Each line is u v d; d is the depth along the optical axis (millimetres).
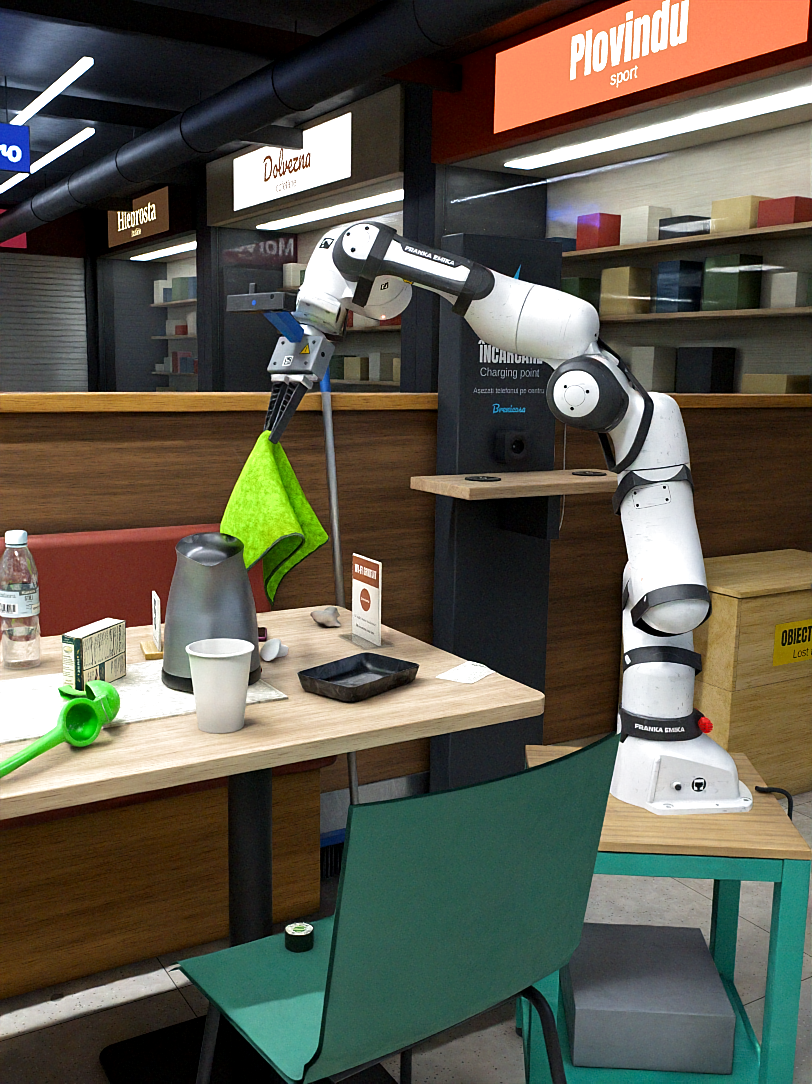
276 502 1645
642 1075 1644
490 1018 2029
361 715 1486
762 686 2977
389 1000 1127
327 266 1733
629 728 1665
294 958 1405
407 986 1132
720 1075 1647
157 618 1743
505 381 2766
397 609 2842
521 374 2790
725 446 3400
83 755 1317
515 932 1207
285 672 1687
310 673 1611
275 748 1356
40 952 2086
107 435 2372
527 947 1235
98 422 2358
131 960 2189
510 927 1197
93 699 1433
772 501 3556
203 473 2503
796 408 3549
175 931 2232
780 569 3198
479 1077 1860
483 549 2810
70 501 2352
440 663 1754
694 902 2486
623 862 1537
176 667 1561
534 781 1140
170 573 2414
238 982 1338
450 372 2722
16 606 1653
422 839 1074
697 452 3339
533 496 2545
